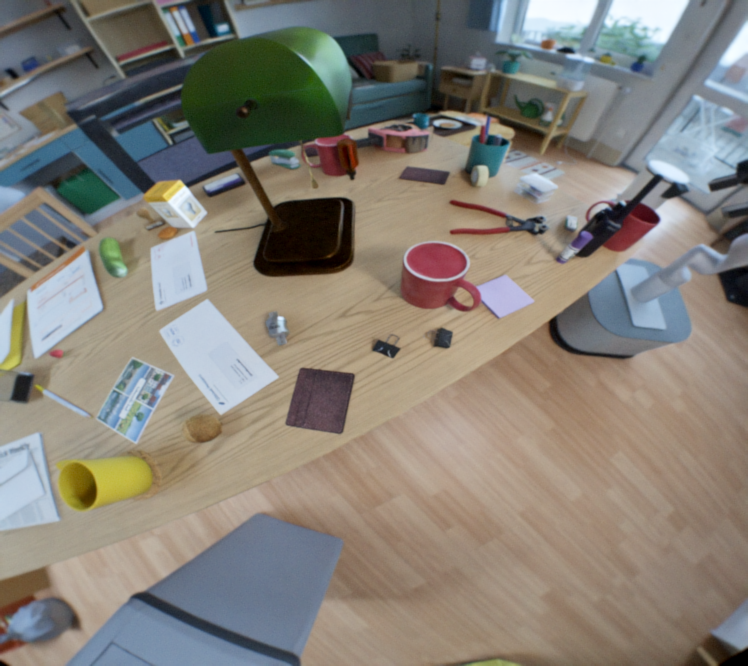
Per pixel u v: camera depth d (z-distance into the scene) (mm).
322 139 522
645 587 544
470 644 532
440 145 640
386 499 865
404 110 2076
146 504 294
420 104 2074
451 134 1201
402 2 1472
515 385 1027
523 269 431
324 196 554
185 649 209
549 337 1107
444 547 758
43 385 393
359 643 567
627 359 1023
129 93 433
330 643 569
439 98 2411
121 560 736
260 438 337
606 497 771
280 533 731
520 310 397
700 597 451
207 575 425
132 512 287
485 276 429
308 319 416
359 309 417
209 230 535
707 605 418
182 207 496
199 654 206
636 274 883
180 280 474
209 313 434
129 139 1408
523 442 920
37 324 455
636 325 788
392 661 513
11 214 590
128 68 1206
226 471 317
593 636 469
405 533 797
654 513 701
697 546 583
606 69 1138
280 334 386
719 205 1336
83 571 689
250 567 504
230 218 547
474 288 326
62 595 605
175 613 277
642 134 1426
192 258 498
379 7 1476
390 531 804
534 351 1085
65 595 608
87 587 648
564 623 528
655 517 692
